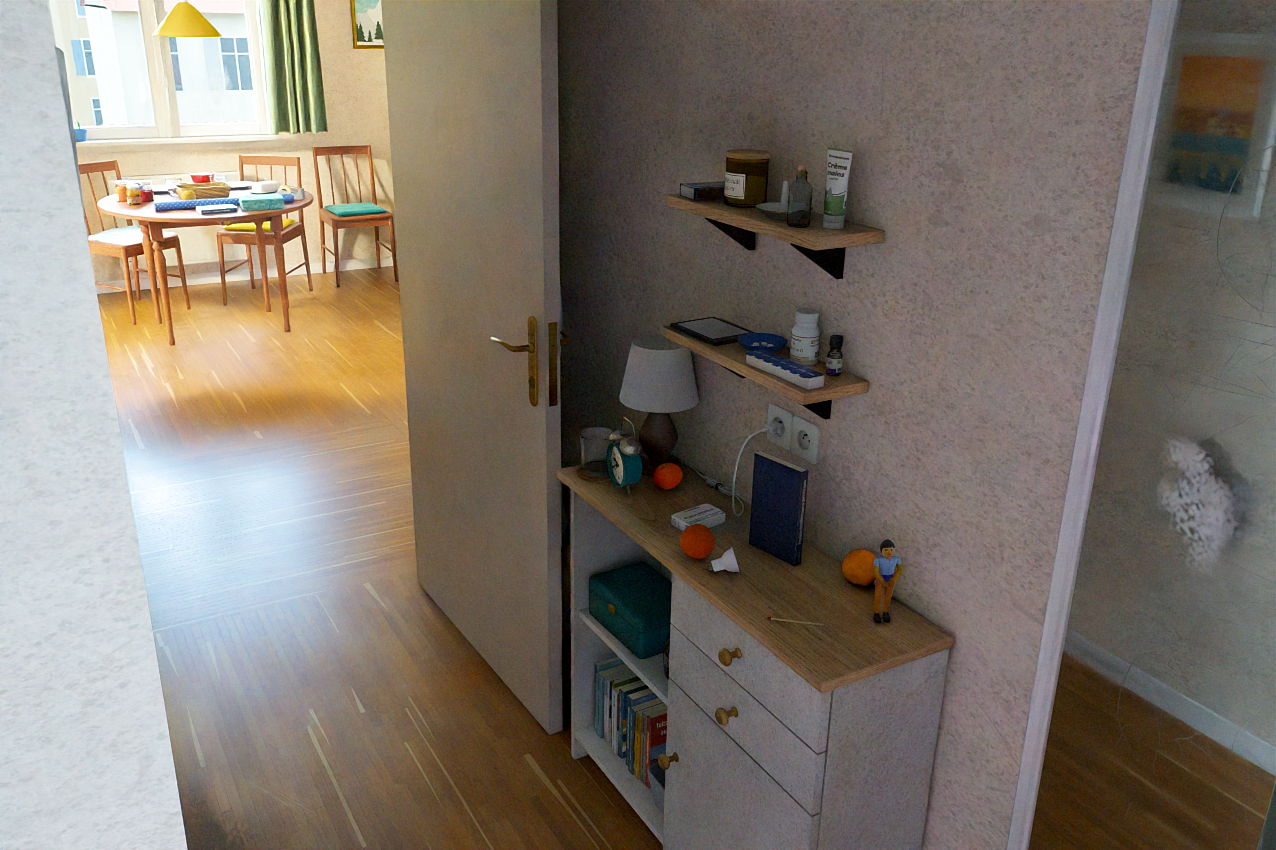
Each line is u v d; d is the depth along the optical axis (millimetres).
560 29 2722
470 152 2590
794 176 2017
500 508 2827
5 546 910
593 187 2709
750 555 2086
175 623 3301
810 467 2122
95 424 914
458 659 3147
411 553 3746
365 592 3493
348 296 6989
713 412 2397
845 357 1976
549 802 2591
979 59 1602
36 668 956
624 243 2619
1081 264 1507
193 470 4369
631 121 2496
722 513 2219
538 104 2257
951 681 1875
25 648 945
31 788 988
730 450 2362
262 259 6478
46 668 960
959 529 1797
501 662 3019
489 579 2985
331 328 6299
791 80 1980
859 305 1919
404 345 3242
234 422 4871
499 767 2706
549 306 2408
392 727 2847
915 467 1864
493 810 2562
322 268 7542
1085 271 1504
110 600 969
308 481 4290
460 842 2463
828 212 1826
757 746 1918
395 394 5262
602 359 2823
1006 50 1558
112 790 1028
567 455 3115
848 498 2036
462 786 2638
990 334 1670
